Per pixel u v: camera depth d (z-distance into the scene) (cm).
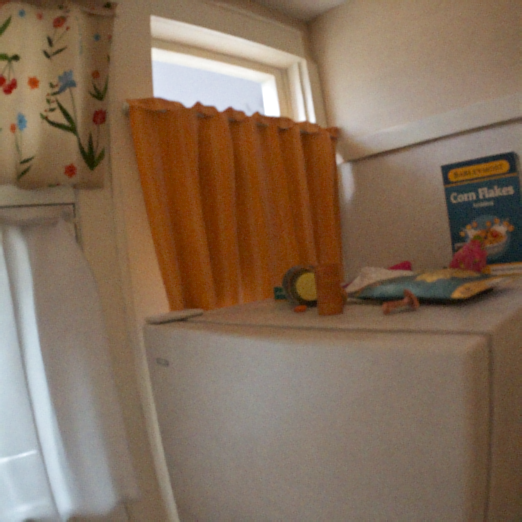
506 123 102.8
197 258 102.4
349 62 138.8
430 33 115.0
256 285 117.7
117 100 95.6
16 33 71.7
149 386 96.1
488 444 42.3
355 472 50.0
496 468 44.6
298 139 130.3
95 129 89.7
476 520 40.4
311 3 136.5
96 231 90.8
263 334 62.2
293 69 147.4
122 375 92.0
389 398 45.7
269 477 62.9
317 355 53.3
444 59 113.3
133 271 96.1
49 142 80.1
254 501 66.7
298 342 55.9
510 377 47.9
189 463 81.8
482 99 106.9
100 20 88.0
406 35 121.2
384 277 106.2
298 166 129.0
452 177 99.2
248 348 63.5
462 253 84.6
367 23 131.0
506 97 100.0
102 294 90.7
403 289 70.9
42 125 80.4
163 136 102.5
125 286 93.4
